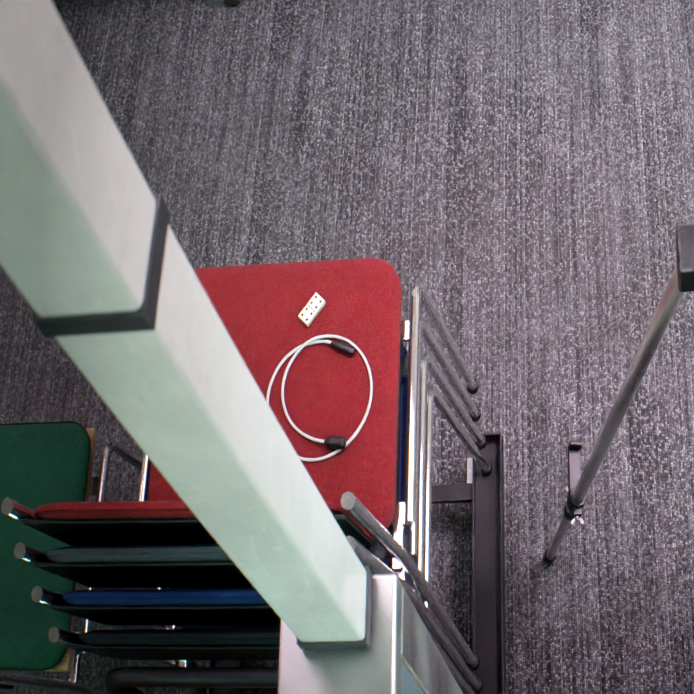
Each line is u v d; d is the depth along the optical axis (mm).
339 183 2798
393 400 1770
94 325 496
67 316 491
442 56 2946
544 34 2965
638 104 2869
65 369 2607
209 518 677
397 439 1813
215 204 2784
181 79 2946
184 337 543
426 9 3010
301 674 883
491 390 2568
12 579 1930
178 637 1419
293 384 1764
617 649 2326
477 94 2894
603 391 2561
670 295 1399
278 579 764
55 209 431
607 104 2871
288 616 827
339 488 1699
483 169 2803
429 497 1926
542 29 2972
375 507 1691
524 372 2584
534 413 2543
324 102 2899
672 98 2874
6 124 390
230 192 2797
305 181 2804
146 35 3013
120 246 472
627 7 2994
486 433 2386
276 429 687
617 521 2438
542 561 2406
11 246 448
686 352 2594
